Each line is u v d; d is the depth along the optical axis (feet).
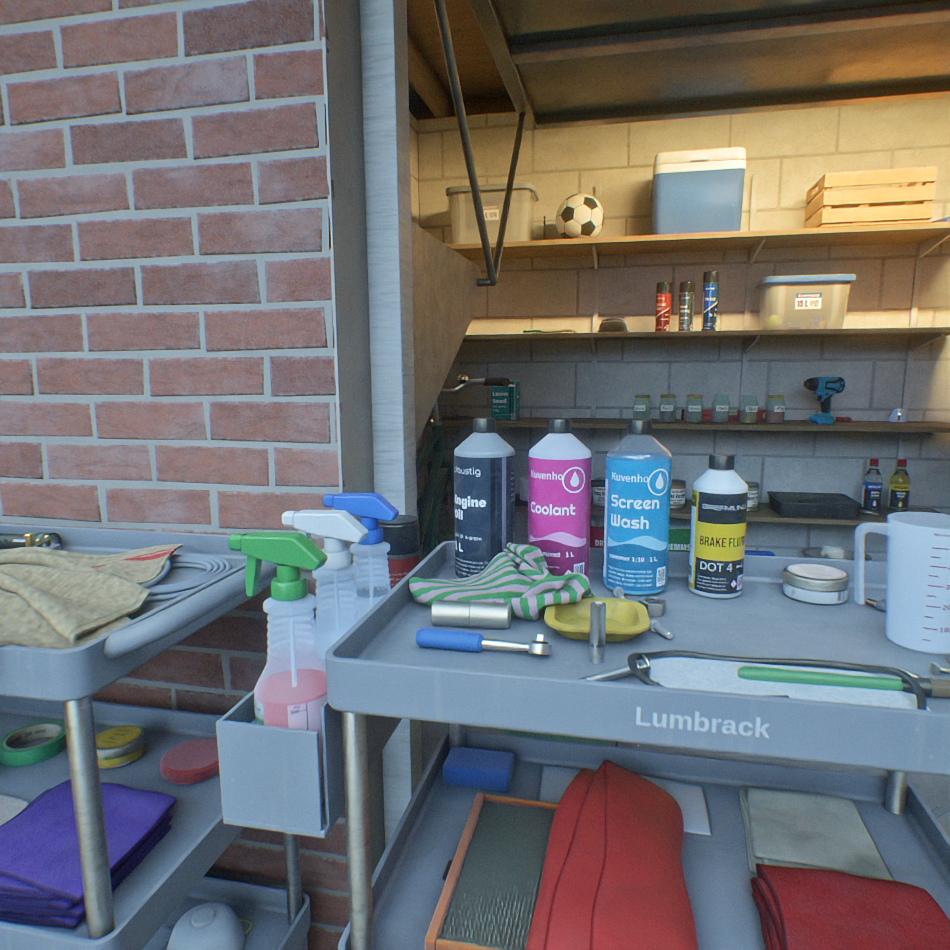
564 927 2.227
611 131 10.507
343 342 3.638
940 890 2.659
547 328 11.183
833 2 5.399
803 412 10.565
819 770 3.256
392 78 3.739
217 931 3.545
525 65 6.493
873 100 7.175
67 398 3.965
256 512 3.812
